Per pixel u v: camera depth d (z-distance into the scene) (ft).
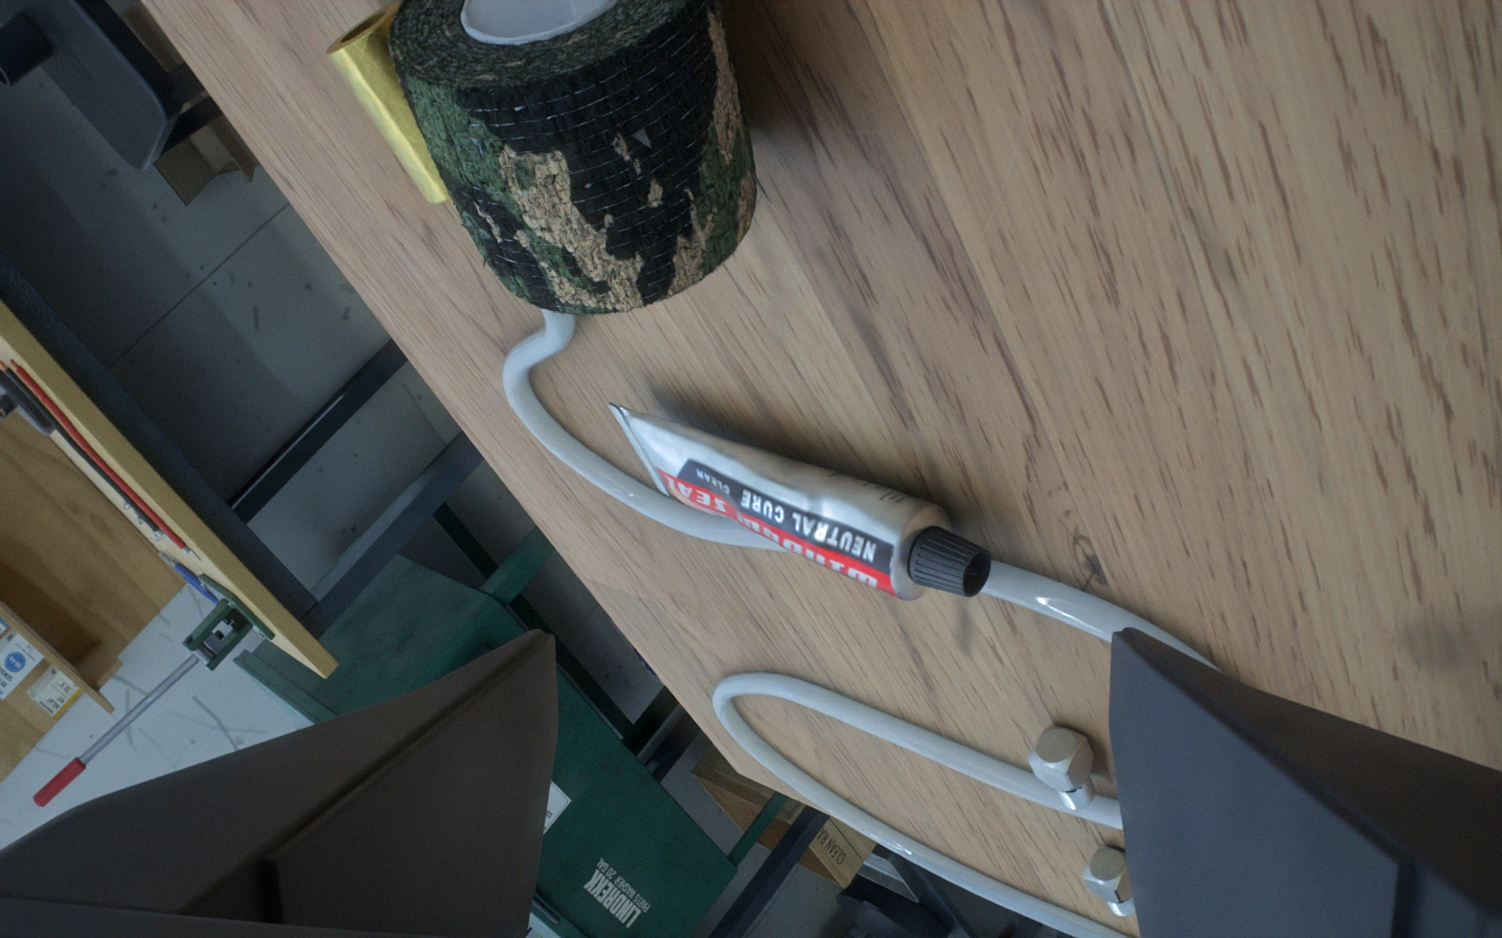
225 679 8.033
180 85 3.941
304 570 8.335
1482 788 0.267
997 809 1.396
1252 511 0.742
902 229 0.757
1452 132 0.479
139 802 0.274
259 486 7.836
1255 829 0.310
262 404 7.962
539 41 0.609
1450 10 0.441
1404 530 0.667
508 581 7.033
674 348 1.054
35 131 6.704
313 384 8.191
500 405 1.415
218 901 0.230
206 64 1.226
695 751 11.099
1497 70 0.446
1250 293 0.618
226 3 1.092
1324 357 0.616
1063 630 0.998
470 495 9.164
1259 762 0.309
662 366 1.092
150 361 7.404
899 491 0.998
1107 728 1.077
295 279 7.988
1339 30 0.479
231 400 7.810
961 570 0.910
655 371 1.108
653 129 0.627
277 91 1.166
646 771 7.868
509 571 7.047
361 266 1.369
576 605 9.974
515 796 0.413
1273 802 0.299
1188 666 0.394
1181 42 0.534
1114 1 0.540
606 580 1.653
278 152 1.278
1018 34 0.589
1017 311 0.747
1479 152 0.477
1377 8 0.461
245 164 6.574
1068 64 0.584
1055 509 0.878
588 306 0.710
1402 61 0.471
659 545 1.429
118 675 7.519
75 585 7.207
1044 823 1.340
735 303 0.941
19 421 6.848
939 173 0.700
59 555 7.116
